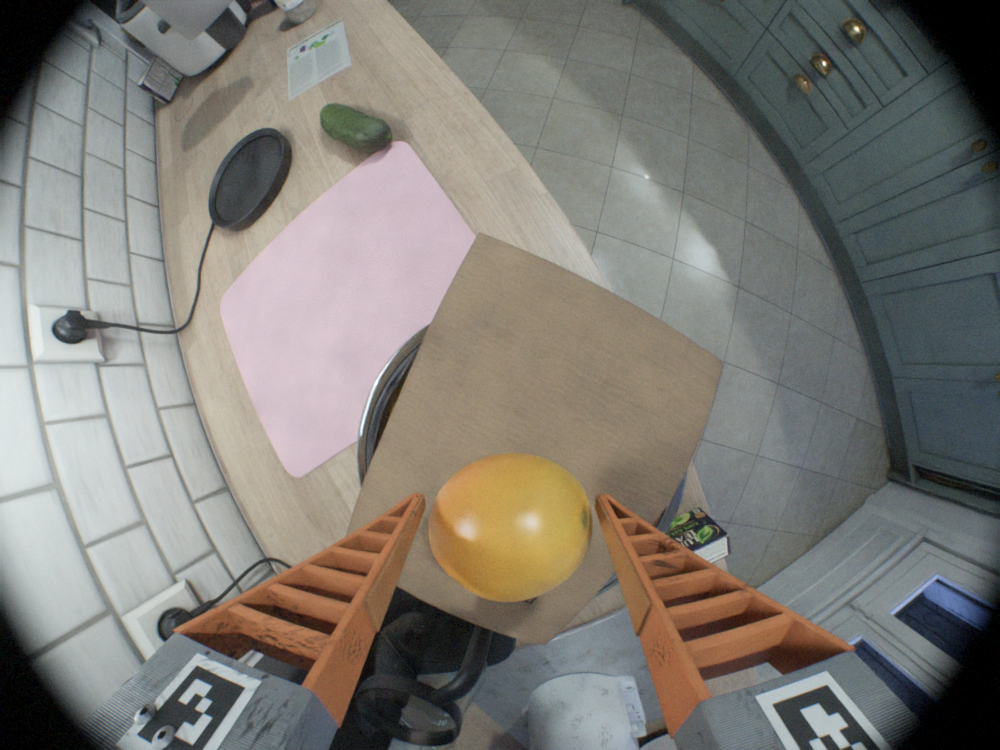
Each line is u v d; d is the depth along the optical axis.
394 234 0.342
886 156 0.560
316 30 0.358
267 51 0.372
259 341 0.368
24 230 0.178
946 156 0.403
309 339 0.357
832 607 0.750
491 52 1.203
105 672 0.127
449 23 1.223
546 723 0.267
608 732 0.233
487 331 0.223
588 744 0.220
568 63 1.162
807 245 1.056
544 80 1.181
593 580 0.216
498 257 0.222
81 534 0.166
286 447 0.366
